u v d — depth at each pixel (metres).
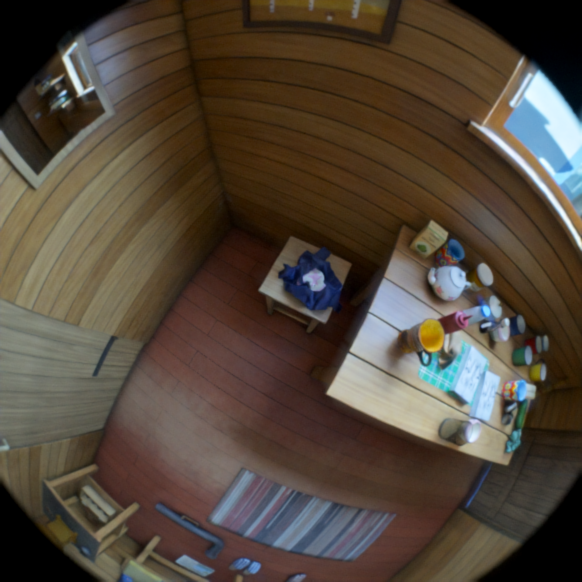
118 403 1.107
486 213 0.461
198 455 1.058
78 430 0.758
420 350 0.493
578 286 0.281
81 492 0.601
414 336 0.499
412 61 0.224
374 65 0.285
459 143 0.351
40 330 0.456
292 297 0.922
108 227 0.620
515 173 0.288
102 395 0.957
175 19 0.182
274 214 1.167
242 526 0.885
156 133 0.557
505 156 0.261
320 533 0.881
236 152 0.839
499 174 0.332
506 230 0.444
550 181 0.227
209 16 0.205
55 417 0.566
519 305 0.605
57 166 0.291
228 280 1.412
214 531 0.851
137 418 1.093
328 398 1.214
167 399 1.157
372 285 1.052
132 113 0.408
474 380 0.528
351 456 1.097
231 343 1.291
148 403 1.135
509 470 0.738
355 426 1.161
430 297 0.642
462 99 0.238
